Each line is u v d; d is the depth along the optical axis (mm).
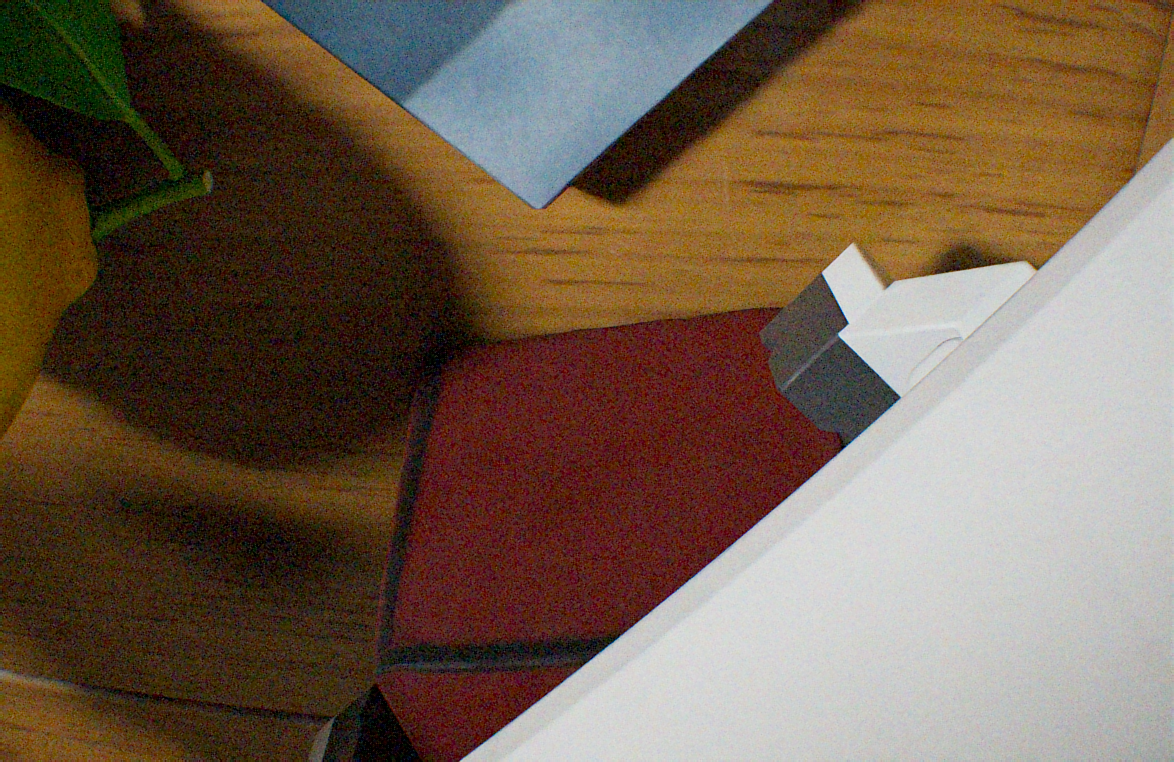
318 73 111
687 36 100
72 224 103
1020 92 113
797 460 111
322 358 138
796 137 117
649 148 118
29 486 156
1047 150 118
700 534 106
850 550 56
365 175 120
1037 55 110
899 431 60
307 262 128
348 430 147
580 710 67
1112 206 58
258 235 125
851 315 96
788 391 99
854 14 107
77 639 185
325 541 163
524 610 102
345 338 136
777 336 107
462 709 103
